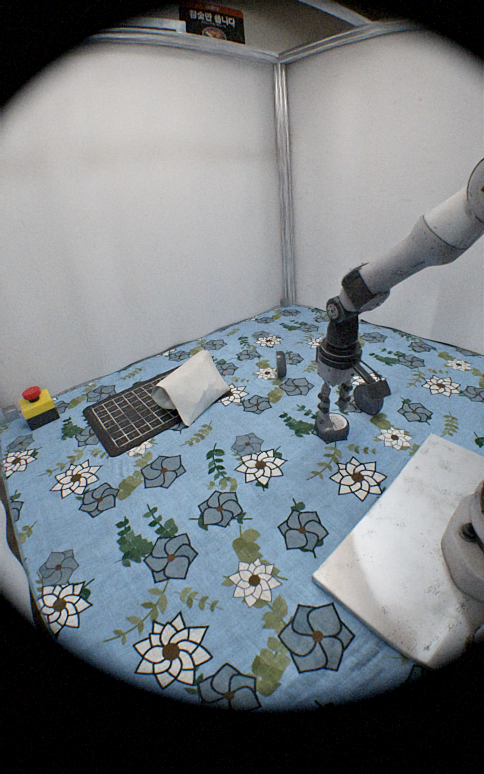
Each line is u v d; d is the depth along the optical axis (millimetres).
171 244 892
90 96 635
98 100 648
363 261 1010
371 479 504
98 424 670
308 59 858
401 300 958
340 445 577
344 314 436
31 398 656
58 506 484
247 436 615
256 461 557
